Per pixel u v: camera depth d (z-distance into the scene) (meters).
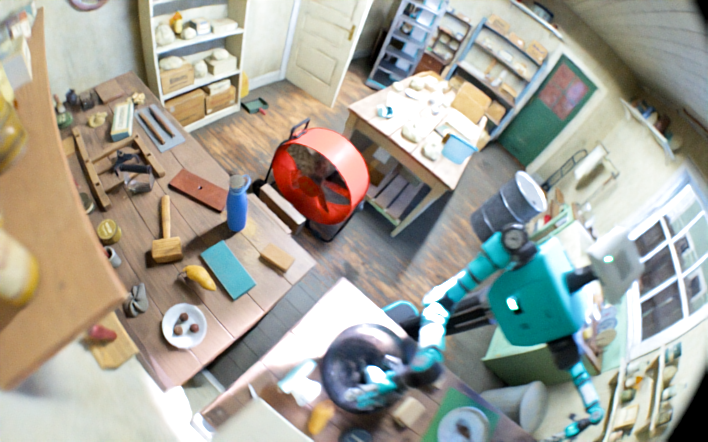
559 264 0.516
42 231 0.183
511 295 0.613
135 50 1.560
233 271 0.821
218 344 0.690
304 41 2.703
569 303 0.442
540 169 3.323
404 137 1.658
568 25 1.880
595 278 0.385
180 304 0.709
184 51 1.921
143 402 0.368
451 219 2.432
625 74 1.478
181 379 0.597
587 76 2.091
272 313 1.584
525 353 1.228
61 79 1.207
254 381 0.633
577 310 0.433
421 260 2.068
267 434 0.266
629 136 1.563
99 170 0.922
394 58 4.267
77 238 0.194
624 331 0.719
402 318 1.473
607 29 1.165
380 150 2.198
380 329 0.735
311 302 1.683
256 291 0.818
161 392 0.495
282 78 3.211
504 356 1.392
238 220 0.855
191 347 0.663
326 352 0.660
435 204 2.499
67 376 0.214
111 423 0.219
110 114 1.118
